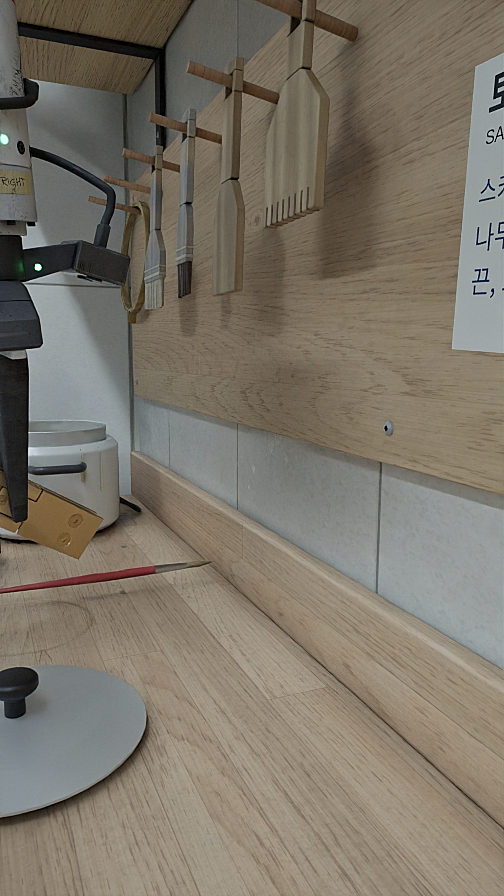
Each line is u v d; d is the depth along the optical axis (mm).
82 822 314
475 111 302
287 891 274
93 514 546
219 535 659
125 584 636
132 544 768
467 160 309
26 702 391
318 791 337
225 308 614
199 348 691
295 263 478
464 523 350
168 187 764
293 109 379
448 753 343
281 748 373
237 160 474
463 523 351
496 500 328
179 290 599
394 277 368
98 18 730
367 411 400
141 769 354
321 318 447
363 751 370
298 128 374
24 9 711
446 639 356
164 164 675
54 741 356
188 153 568
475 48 301
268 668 467
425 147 337
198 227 673
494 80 290
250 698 427
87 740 359
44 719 374
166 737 383
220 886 276
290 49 382
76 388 1005
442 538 368
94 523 548
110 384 1025
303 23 367
